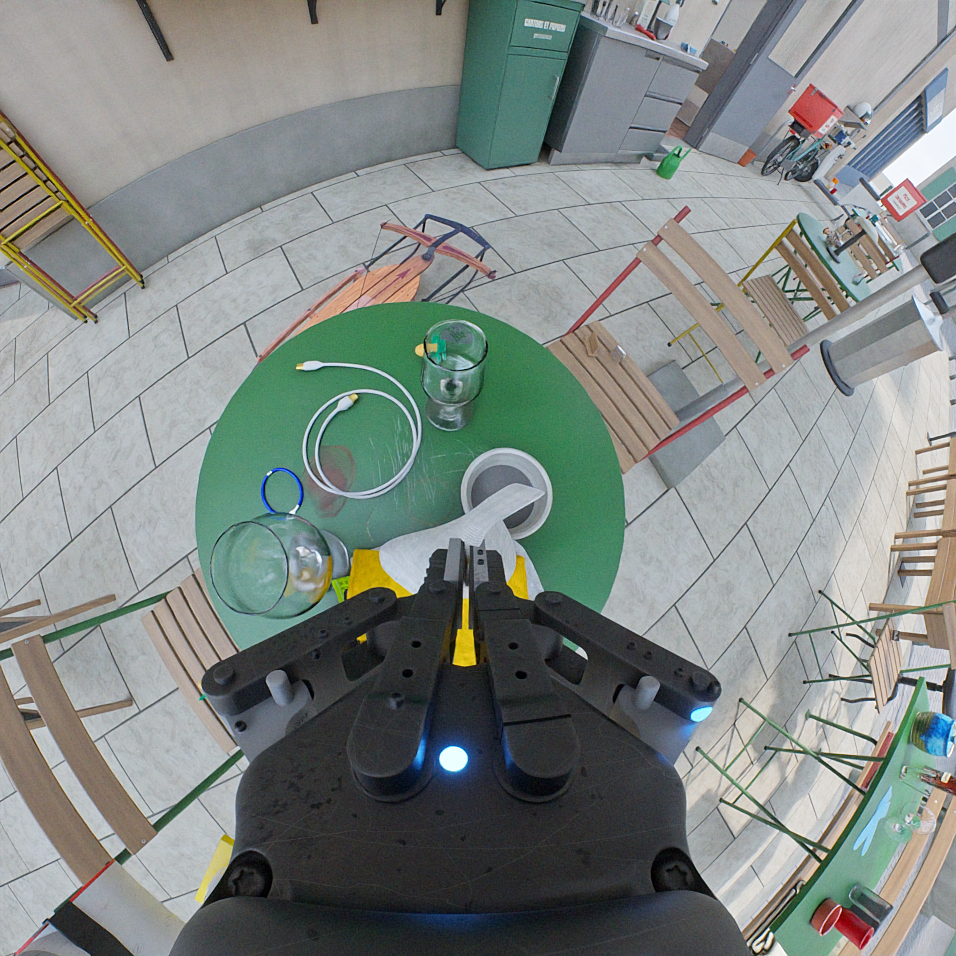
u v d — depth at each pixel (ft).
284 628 1.080
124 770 2.195
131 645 2.598
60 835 0.484
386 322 1.372
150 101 1.652
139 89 1.471
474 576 0.358
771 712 3.801
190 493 3.106
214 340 3.473
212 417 3.308
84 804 1.880
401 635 0.231
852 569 4.699
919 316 3.337
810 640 3.805
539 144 4.618
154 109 1.754
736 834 3.296
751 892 3.063
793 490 4.634
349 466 1.235
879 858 1.265
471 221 4.494
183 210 3.121
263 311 3.661
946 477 4.826
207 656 1.620
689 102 7.199
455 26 2.580
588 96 3.613
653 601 3.787
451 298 4.059
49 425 2.743
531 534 1.303
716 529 4.142
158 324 3.348
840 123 7.193
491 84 3.229
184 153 2.453
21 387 2.673
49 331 2.912
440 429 1.320
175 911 1.785
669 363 4.297
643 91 3.706
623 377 2.487
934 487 4.996
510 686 0.191
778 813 3.468
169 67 1.480
